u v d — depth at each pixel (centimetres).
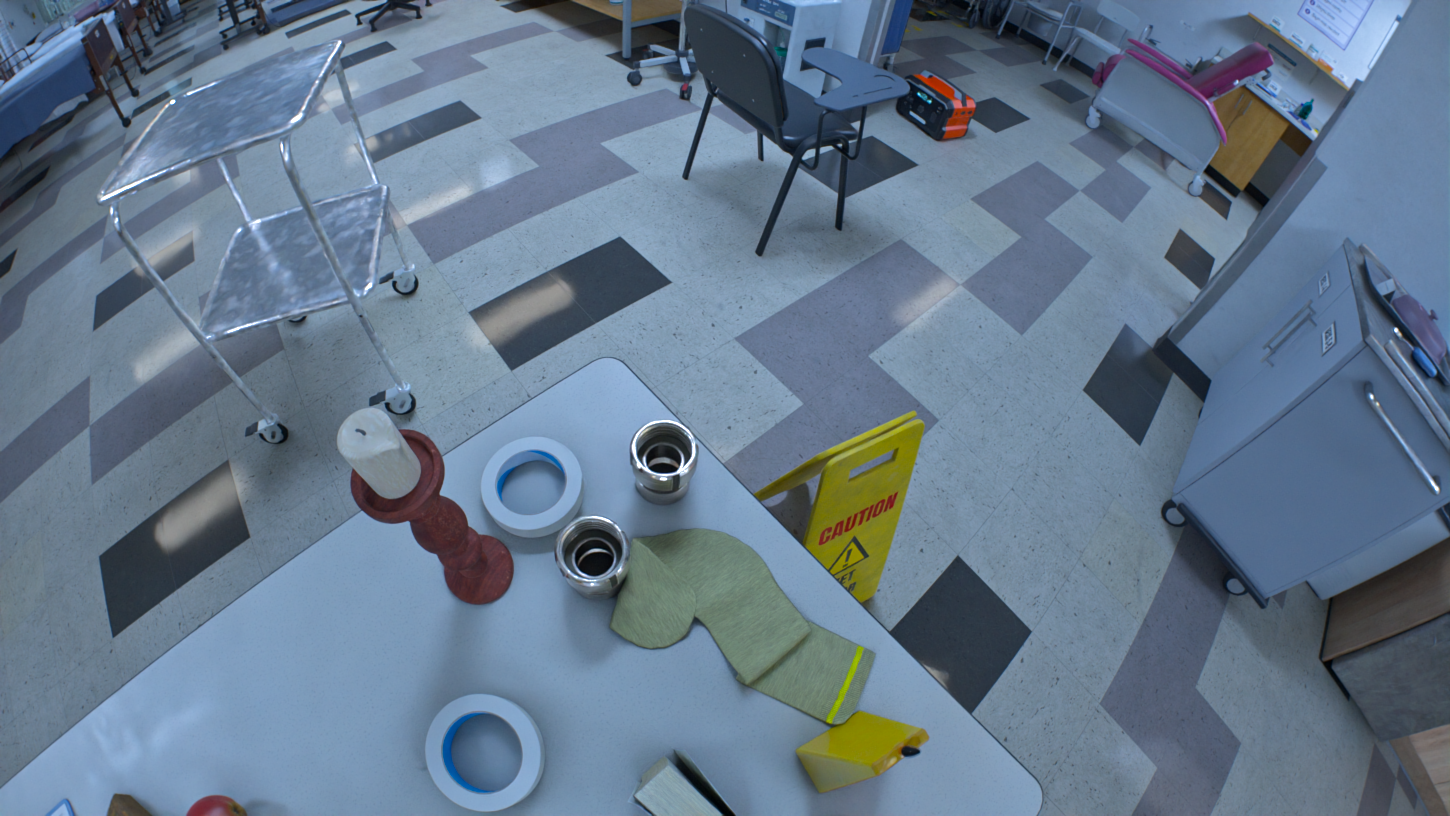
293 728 42.8
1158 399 177.5
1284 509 104.1
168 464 129.2
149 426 135.0
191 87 286.2
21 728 73.3
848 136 172.4
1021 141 280.4
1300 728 106.0
